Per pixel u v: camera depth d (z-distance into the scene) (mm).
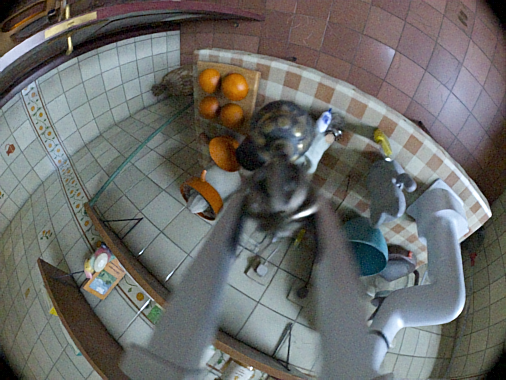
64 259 416
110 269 418
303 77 294
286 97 344
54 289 225
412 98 594
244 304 496
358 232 347
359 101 264
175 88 1096
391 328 153
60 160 704
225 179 546
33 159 481
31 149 446
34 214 459
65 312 202
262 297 518
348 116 296
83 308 303
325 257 57
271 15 699
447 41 232
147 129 1026
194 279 53
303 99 327
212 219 569
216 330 377
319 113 328
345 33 589
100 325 311
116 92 903
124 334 338
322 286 55
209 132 545
